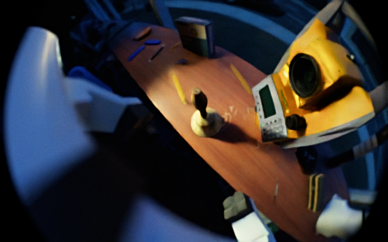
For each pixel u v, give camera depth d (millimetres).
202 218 1077
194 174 1258
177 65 373
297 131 135
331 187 153
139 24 604
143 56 430
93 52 3265
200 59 364
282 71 156
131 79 845
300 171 214
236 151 267
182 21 258
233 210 54
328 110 67
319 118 85
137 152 1444
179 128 307
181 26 283
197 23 241
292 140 149
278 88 163
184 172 1281
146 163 1381
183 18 265
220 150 274
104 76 2173
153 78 374
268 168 240
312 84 83
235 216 51
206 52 338
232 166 259
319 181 148
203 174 1242
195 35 291
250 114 286
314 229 113
